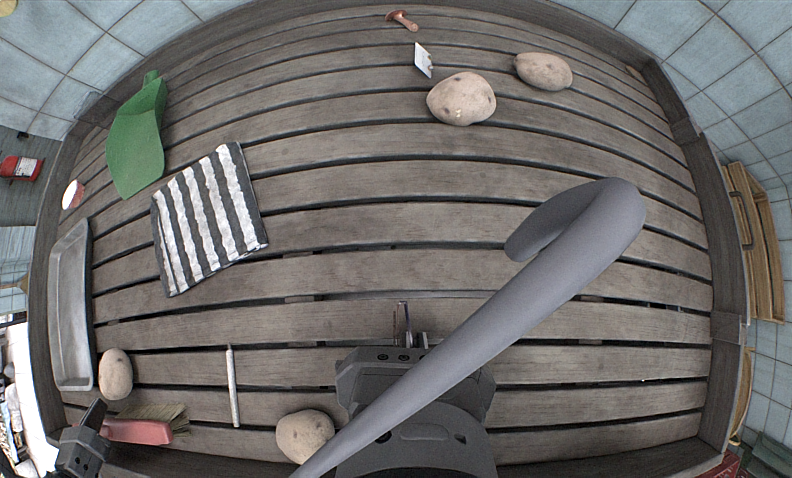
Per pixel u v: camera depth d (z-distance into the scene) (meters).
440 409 0.138
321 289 0.317
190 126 0.283
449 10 0.201
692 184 0.215
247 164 0.293
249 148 0.288
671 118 0.170
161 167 0.290
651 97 0.177
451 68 0.242
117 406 0.385
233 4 0.134
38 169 0.476
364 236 0.301
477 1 0.165
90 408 0.284
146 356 0.358
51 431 0.368
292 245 0.309
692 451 0.269
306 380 0.339
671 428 0.304
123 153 0.270
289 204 0.300
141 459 0.349
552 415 0.319
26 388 1.605
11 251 0.516
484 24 0.205
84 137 0.283
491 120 0.258
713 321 0.253
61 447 0.228
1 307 0.580
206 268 0.308
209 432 0.369
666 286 0.268
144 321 0.347
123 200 0.313
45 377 0.363
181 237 0.302
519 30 0.198
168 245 0.306
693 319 0.268
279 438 0.319
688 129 0.137
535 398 0.318
